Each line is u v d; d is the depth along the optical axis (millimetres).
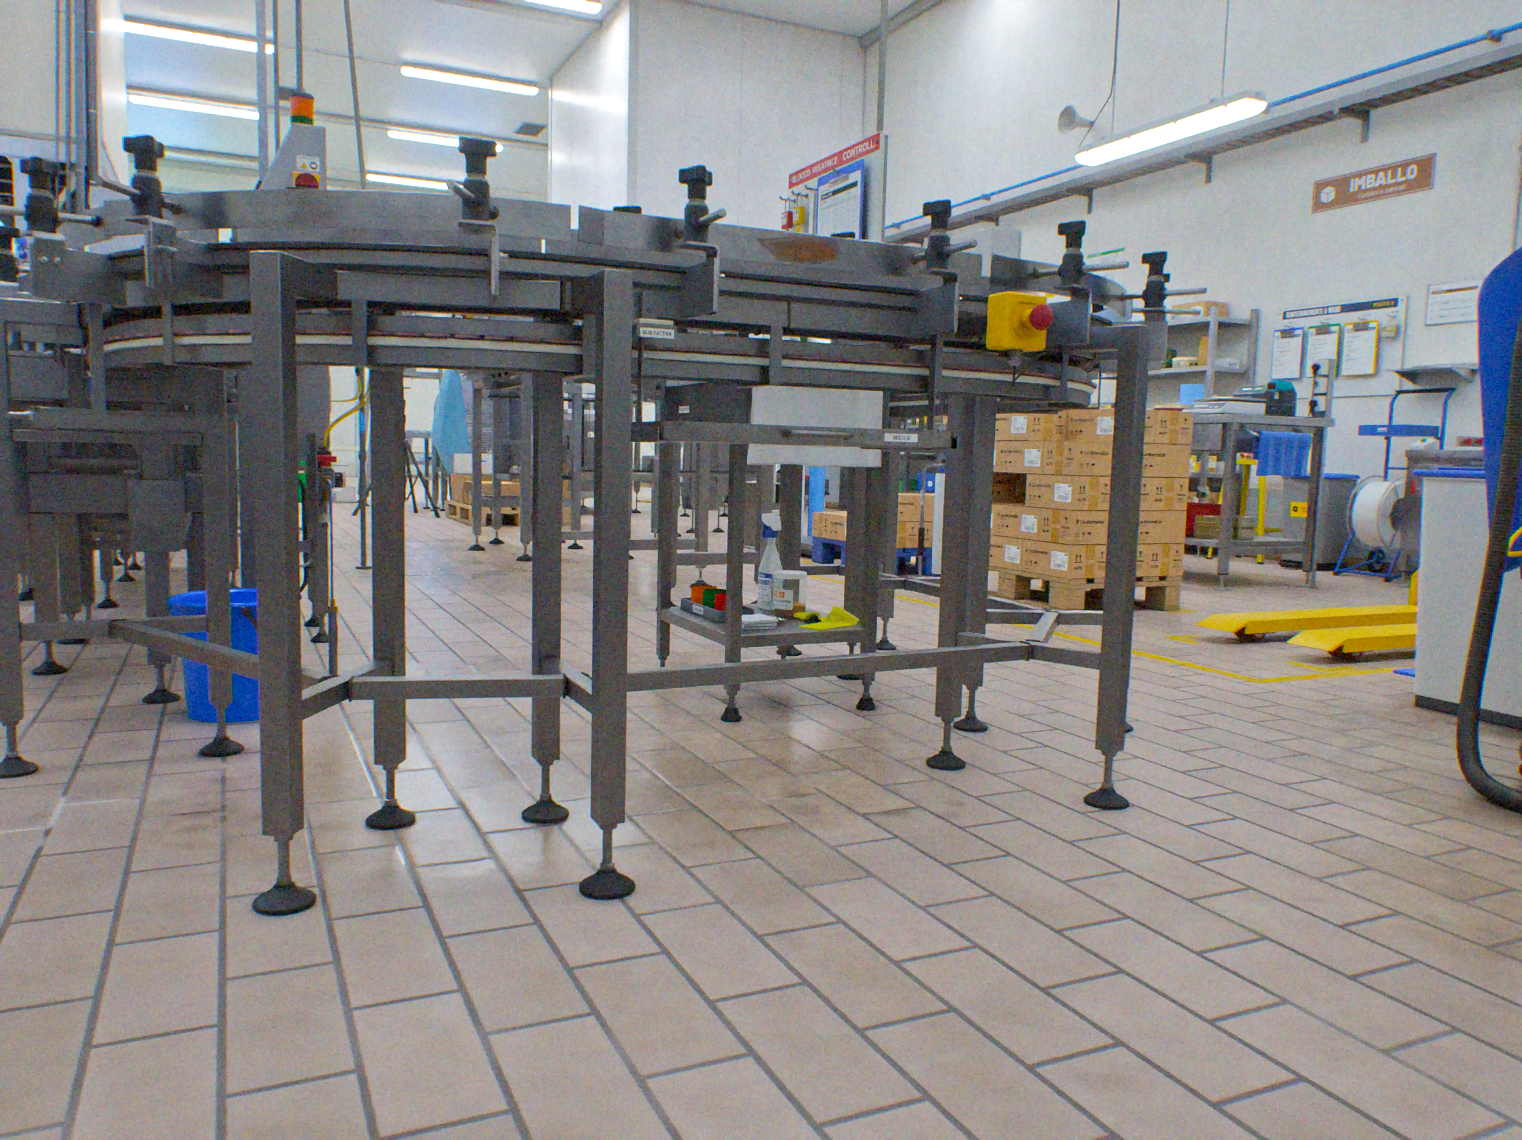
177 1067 1122
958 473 2209
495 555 6411
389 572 1800
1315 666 3530
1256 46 7487
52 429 2005
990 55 10065
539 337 1637
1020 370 2020
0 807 1887
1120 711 2027
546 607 1856
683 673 1797
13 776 2050
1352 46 6854
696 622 2788
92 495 2941
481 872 1654
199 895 1545
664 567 3003
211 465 2176
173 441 2148
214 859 1678
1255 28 7491
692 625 2809
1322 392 5676
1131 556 2003
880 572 3356
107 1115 1040
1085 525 4512
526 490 6104
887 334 1846
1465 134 6244
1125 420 1975
